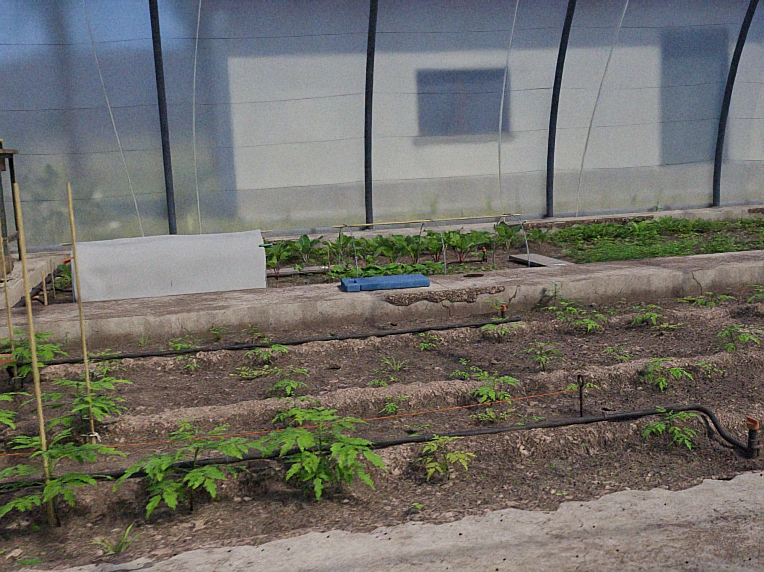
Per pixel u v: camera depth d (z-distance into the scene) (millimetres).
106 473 2166
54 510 2086
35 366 1973
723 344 3289
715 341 3477
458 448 2301
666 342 3503
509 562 1499
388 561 1523
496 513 1703
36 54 6527
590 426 2401
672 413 2486
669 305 4391
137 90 6831
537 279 4555
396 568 1497
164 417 2754
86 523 2032
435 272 5280
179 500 2132
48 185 6980
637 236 7039
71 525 2031
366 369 3325
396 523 1672
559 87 7499
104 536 1964
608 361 3253
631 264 4921
